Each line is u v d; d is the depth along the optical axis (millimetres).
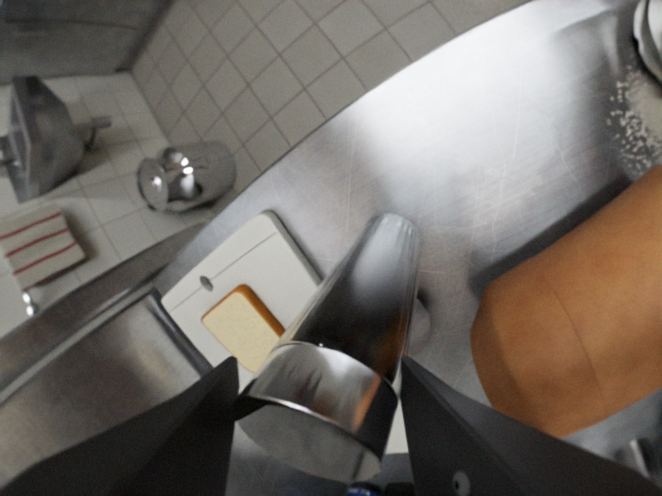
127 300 333
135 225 1030
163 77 1154
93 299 282
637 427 170
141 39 1054
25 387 169
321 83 949
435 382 65
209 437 56
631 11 59
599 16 74
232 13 894
